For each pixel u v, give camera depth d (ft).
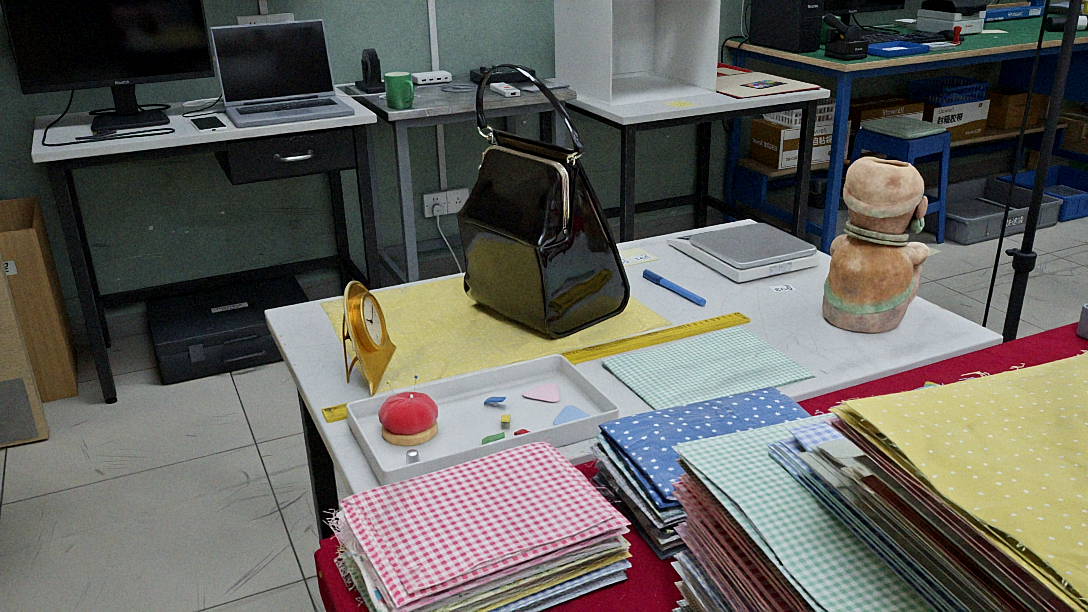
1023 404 1.786
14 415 8.134
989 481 1.559
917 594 1.849
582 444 3.475
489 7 10.691
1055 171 14.383
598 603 2.686
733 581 2.273
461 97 9.551
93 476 7.809
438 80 10.249
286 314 4.610
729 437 2.434
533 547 2.565
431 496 2.780
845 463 2.039
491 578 2.505
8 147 9.136
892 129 11.699
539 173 4.103
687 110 9.618
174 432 8.424
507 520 2.670
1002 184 13.627
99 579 6.623
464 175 11.310
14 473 7.874
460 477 2.866
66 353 8.895
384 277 11.112
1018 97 13.828
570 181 4.090
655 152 12.362
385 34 10.299
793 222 11.017
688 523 2.489
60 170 8.007
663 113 9.507
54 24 8.229
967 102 13.200
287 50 9.206
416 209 11.202
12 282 8.468
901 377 3.874
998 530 1.479
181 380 9.269
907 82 13.806
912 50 10.721
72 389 9.039
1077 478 1.554
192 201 10.062
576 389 3.826
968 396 1.817
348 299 3.808
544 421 3.606
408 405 3.454
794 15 10.893
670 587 2.741
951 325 4.341
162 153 8.328
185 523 7.195
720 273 4.981
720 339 4.210
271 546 6.919
